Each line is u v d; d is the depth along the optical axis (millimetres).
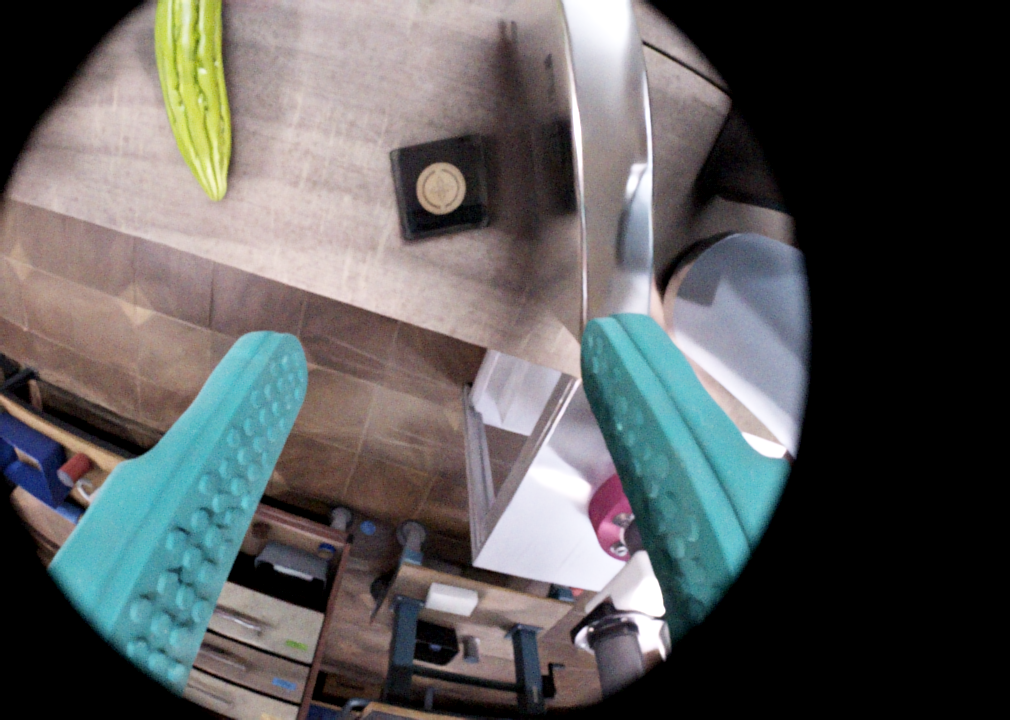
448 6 166
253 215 222
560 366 236
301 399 79
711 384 226
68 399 1388
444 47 174
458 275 221
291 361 74
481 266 217
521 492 521
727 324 147
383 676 1999
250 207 220
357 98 189
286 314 1094
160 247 1059
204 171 192
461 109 185
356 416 1212
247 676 781
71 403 1395
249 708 710
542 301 221
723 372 155
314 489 1376
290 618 945
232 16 177
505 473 1229
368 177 205
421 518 1366
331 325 1090
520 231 206
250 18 177
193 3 146
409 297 230
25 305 1227
